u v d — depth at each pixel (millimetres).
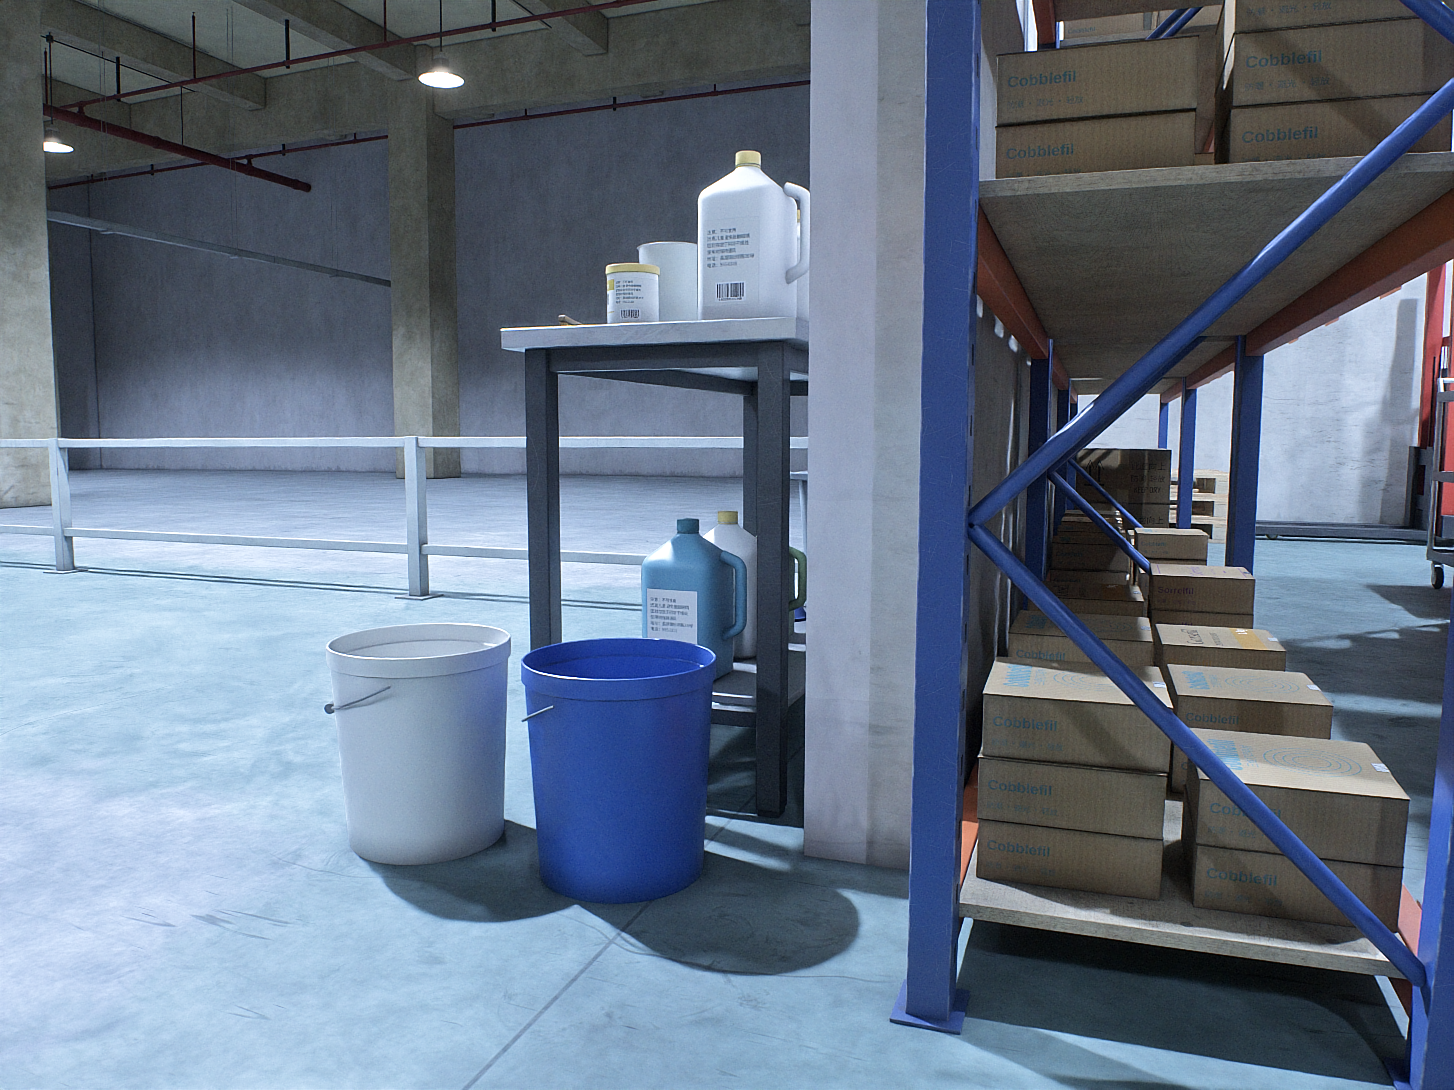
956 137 1023
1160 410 5949
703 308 1739
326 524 7559
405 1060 1053
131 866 1522
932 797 1102
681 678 1407
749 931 1344
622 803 1400
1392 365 6904
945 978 1118
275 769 1987
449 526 7395
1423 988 972
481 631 1758
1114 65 1082
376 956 1269
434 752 1529
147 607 3865
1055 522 4457
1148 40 1068
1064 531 3298
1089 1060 1053
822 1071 1040
